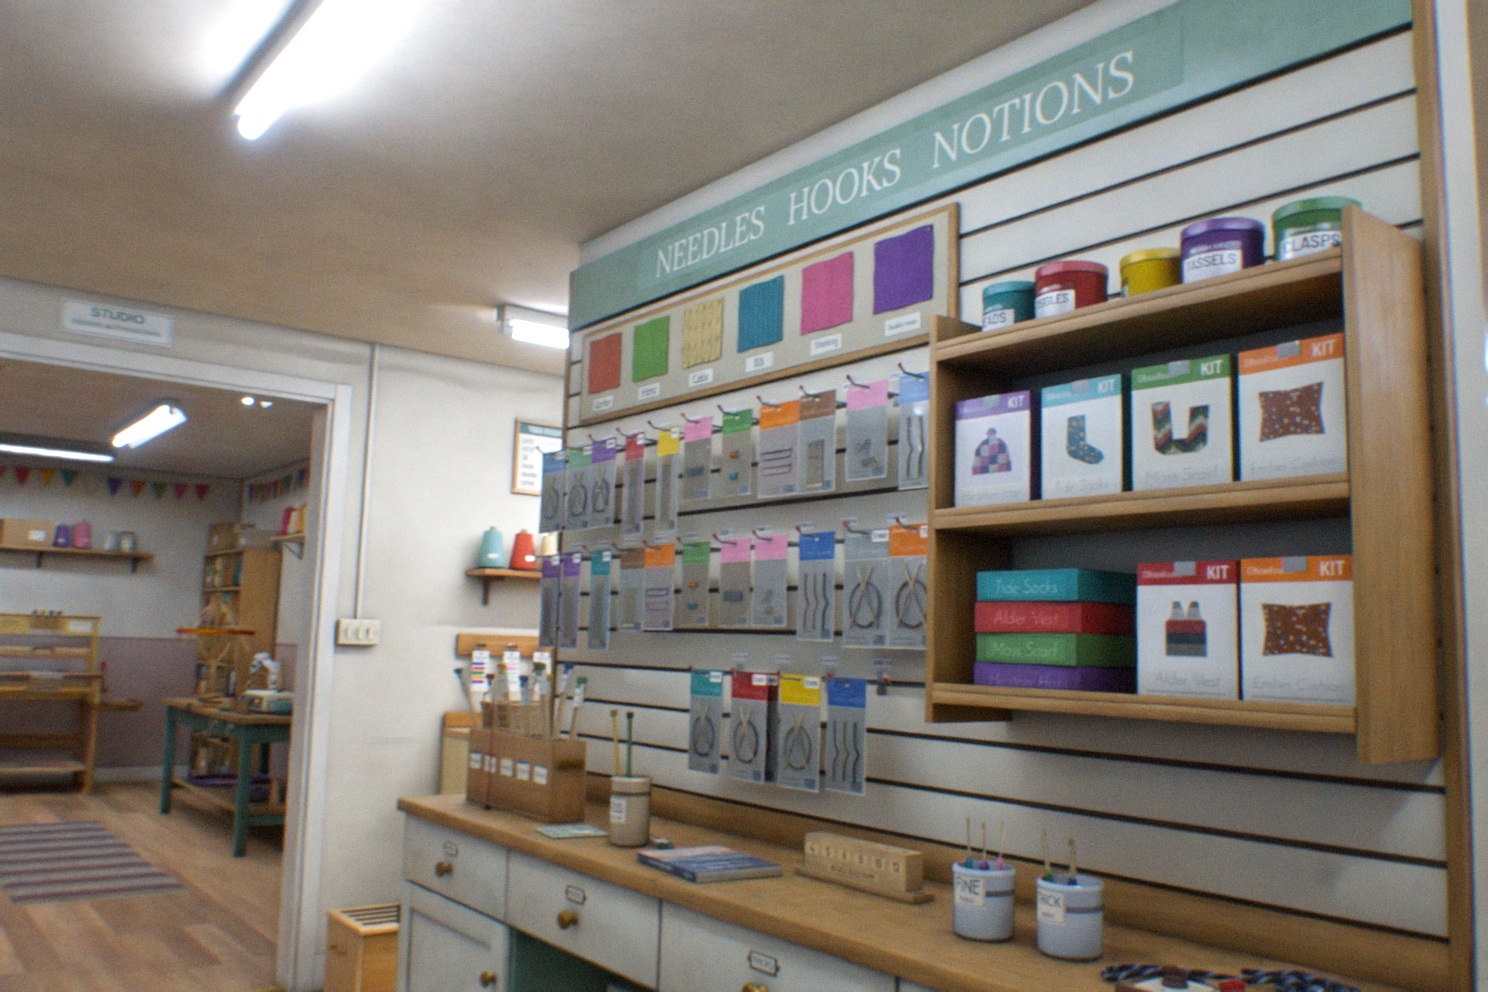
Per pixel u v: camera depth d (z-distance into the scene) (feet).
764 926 5.735
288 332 13.941
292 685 28.002
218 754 29.186
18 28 6.995
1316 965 4.926
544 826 8.158
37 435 26.354
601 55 7.193
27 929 15.642
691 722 8.107
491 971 7.946
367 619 14.269
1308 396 4.708
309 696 13.769
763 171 8.656
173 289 12.454
